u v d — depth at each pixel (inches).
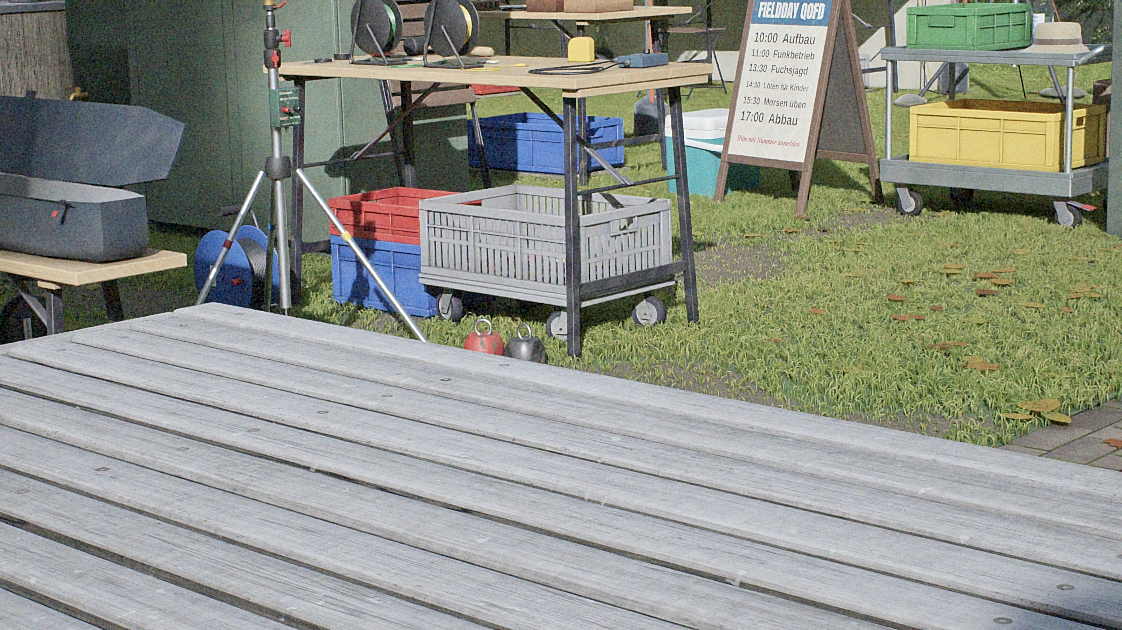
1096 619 37.68
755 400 175.87
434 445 51.29
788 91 287.04
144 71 276.54
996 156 271.34
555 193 216.73
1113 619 37.46
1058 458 154.75
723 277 237.51
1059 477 46.89
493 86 490.93
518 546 42.71
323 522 44.81
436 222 209.35
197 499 46.88
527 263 200.77
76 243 149.35
